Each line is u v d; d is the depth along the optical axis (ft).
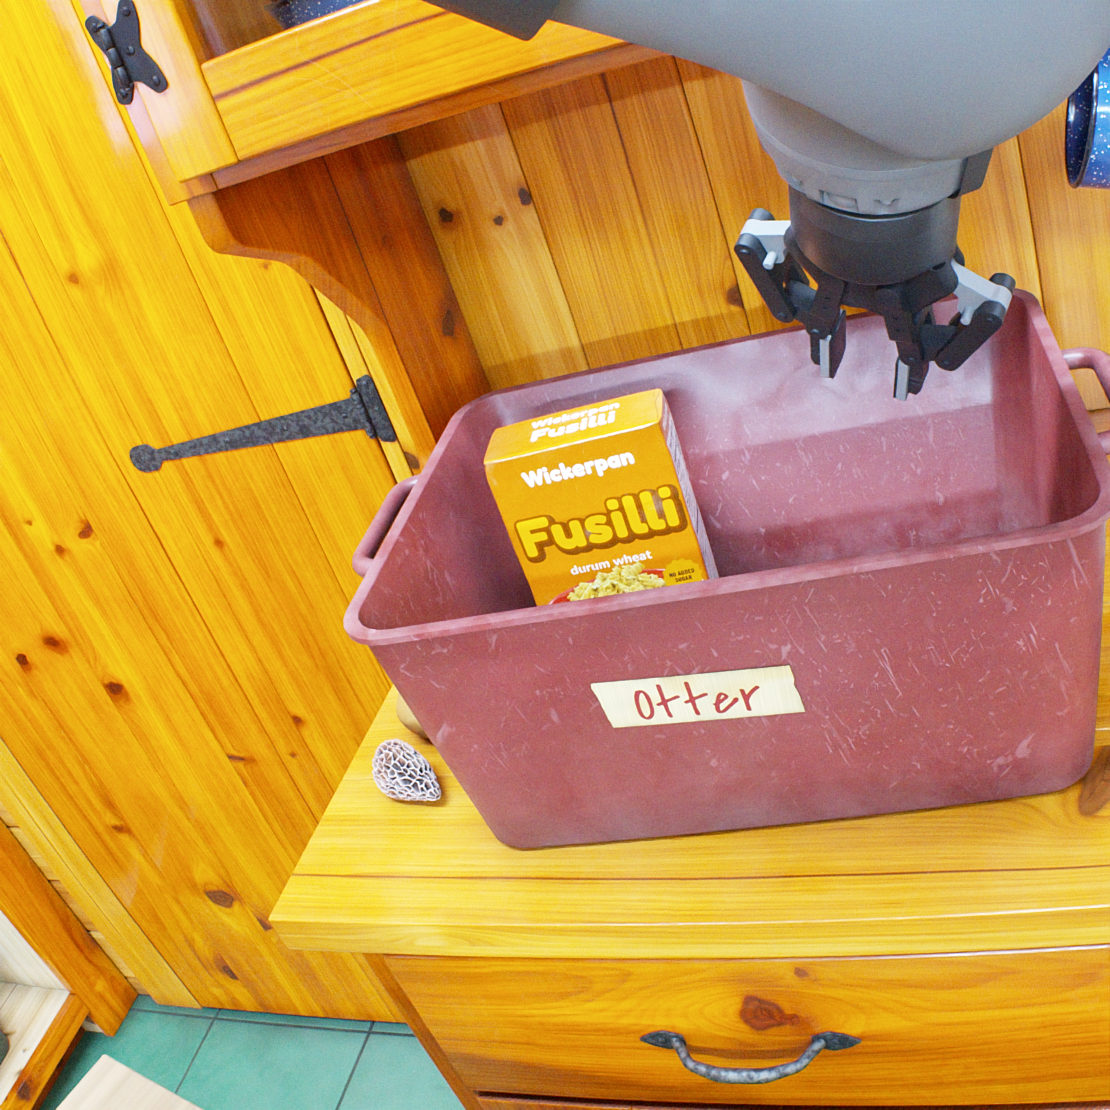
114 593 4.508
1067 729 1.945
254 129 2.108
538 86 2.000
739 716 2.045
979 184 1.404
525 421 2.610
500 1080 2.708
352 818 2.664
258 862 5.314
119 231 3.541
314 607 4.258
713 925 2.082
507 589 2.805
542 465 2.471
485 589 2.690
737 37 0.945
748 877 2.146
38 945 5.972
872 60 0.962
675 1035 2.396
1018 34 0.966
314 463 3.875
